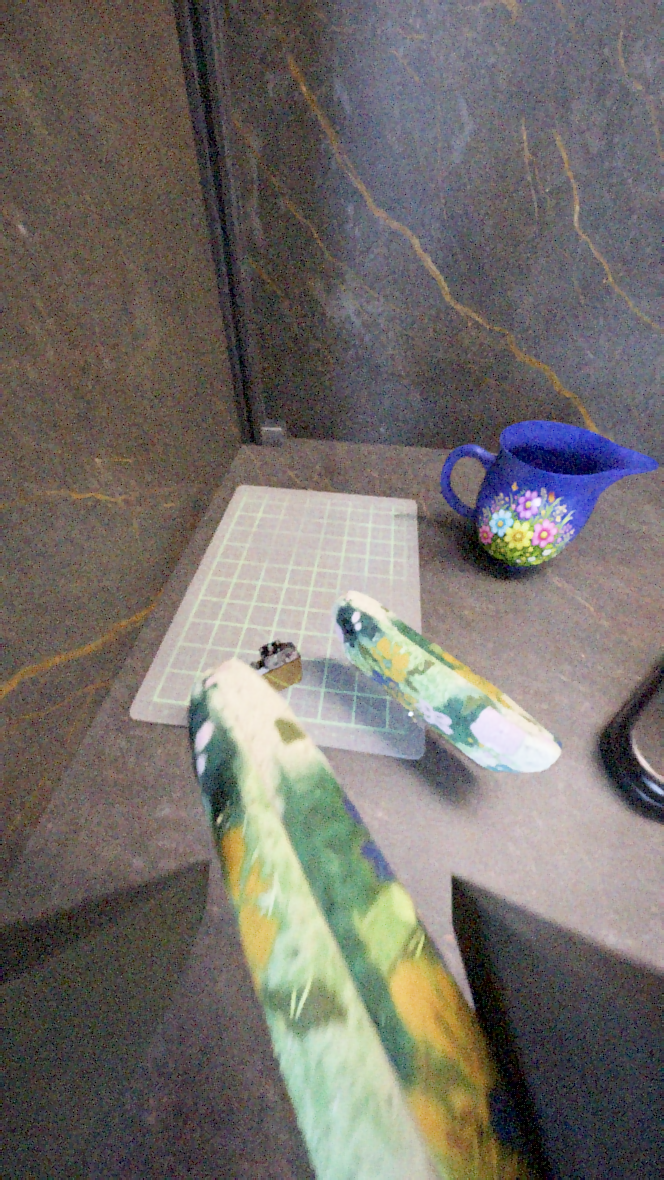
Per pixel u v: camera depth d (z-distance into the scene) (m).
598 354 0.453
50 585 0.239
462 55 0.313
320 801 0.084
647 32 0.294
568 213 0.372
